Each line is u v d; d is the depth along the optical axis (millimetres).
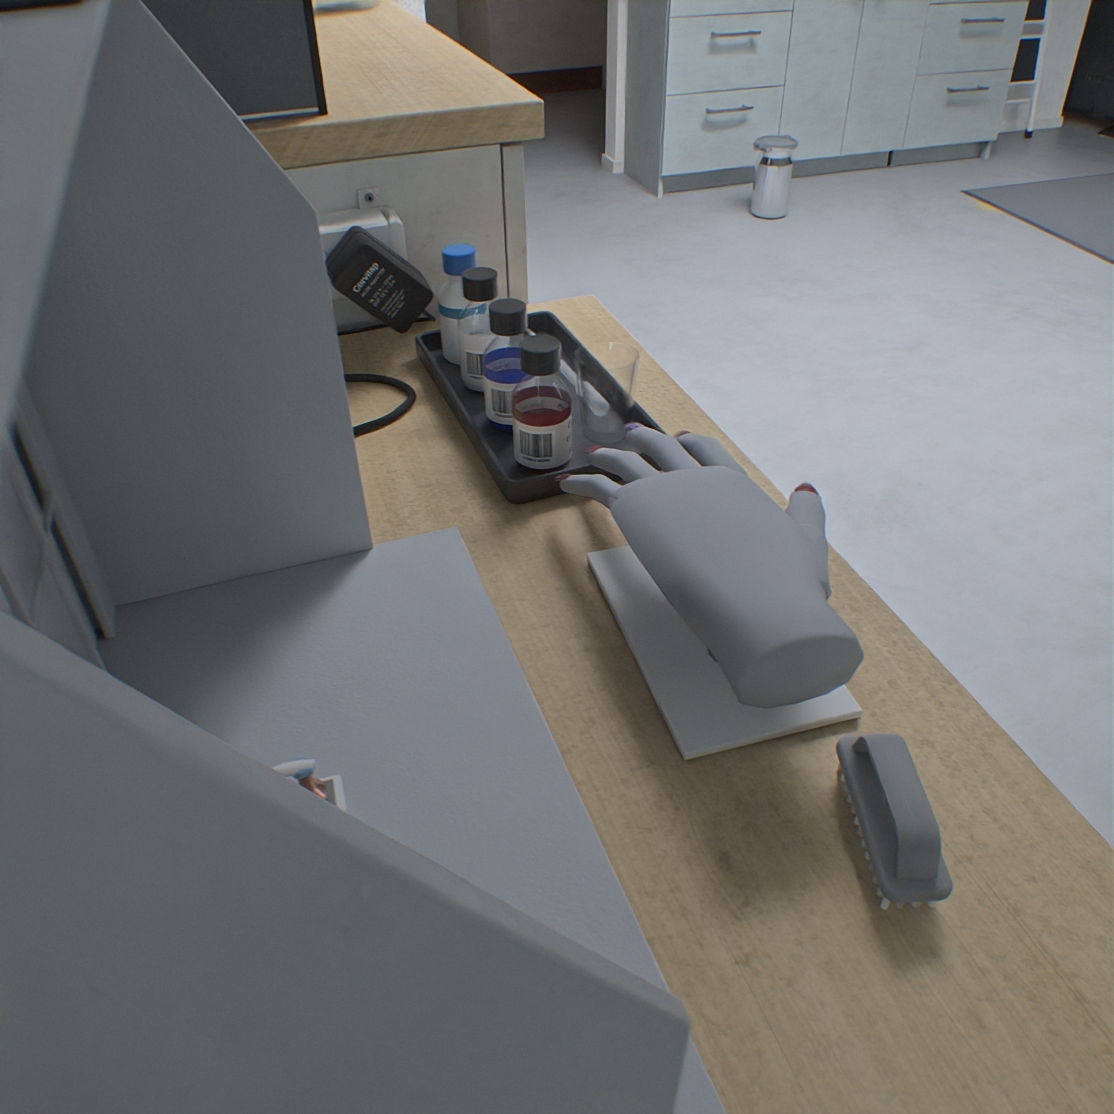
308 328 440
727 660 391
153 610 490
